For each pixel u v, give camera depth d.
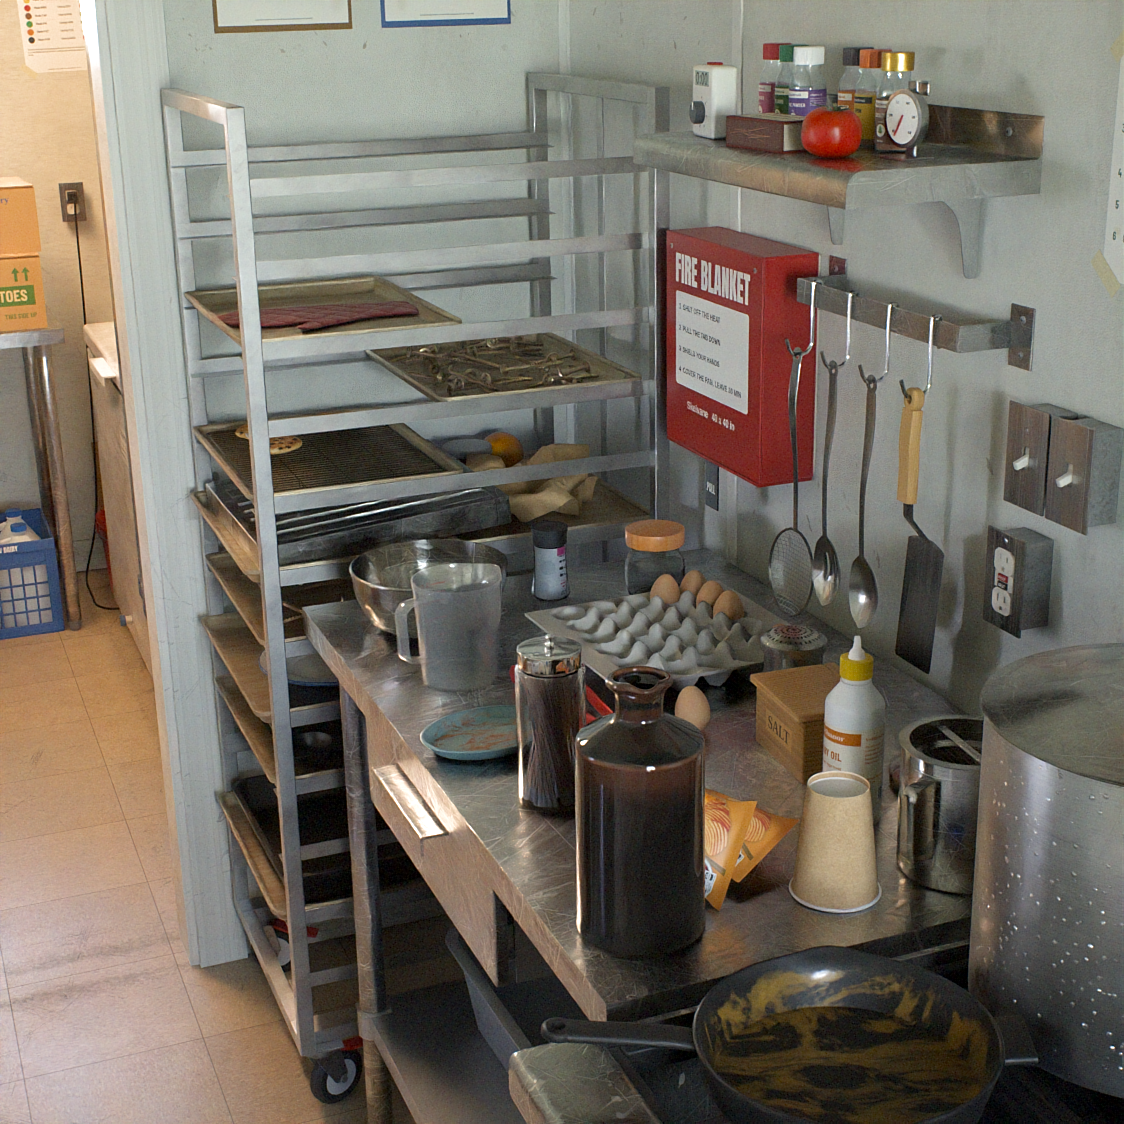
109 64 2.780
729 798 1.805
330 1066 2.841
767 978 1.487
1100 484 1.818
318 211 2.972
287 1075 2.963
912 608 2.098
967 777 1.663
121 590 4.915
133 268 2.870
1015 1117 1.419
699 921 1.634
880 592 2.311
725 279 2.407
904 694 2.177
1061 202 1.852
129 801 3.968
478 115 3.026
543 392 2.637
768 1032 1.465
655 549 2.479
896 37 2.098
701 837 1.611
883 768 1.977
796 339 2.354
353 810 2.576
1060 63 1.823
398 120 2.977
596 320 2.635
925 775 1.685
